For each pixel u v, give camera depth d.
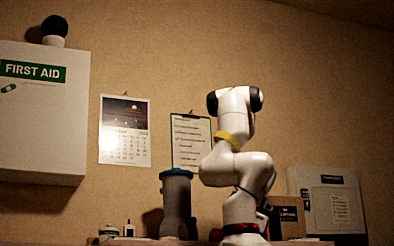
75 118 2.178
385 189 2.971
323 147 2.902
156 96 2.609
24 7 2.509
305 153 2.836
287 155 2.783
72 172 2.084
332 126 2.988
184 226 2.076
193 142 2.586
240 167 1.656
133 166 2.419
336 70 3.178
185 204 2.135
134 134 2.479
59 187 2.244
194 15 2.903
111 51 2.607
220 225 2.475
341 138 2.981
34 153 2.051
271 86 2.921
